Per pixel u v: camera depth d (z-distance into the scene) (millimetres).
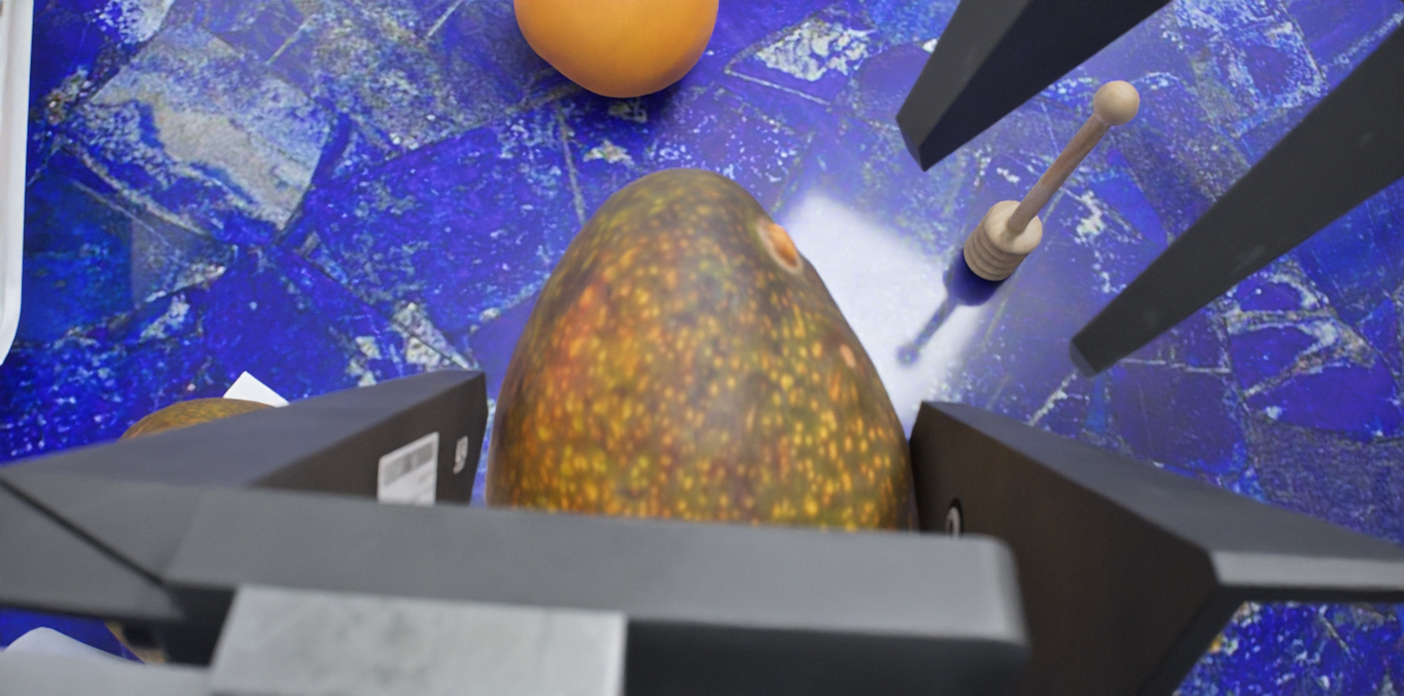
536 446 157
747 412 150
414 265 375
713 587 65
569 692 60
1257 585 73
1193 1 454
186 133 384
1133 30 445
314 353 360
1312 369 397
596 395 152
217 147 383
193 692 64
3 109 334
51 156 375
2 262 314
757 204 170
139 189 374
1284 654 357
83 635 320
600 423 151
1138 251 407
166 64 393
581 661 62
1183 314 143
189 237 370
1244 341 398
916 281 392
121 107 385
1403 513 380
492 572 65
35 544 70
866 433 160
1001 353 386
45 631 278
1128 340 150
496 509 69
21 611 67
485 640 62
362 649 61
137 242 367
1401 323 408
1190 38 447
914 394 377
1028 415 378
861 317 385
